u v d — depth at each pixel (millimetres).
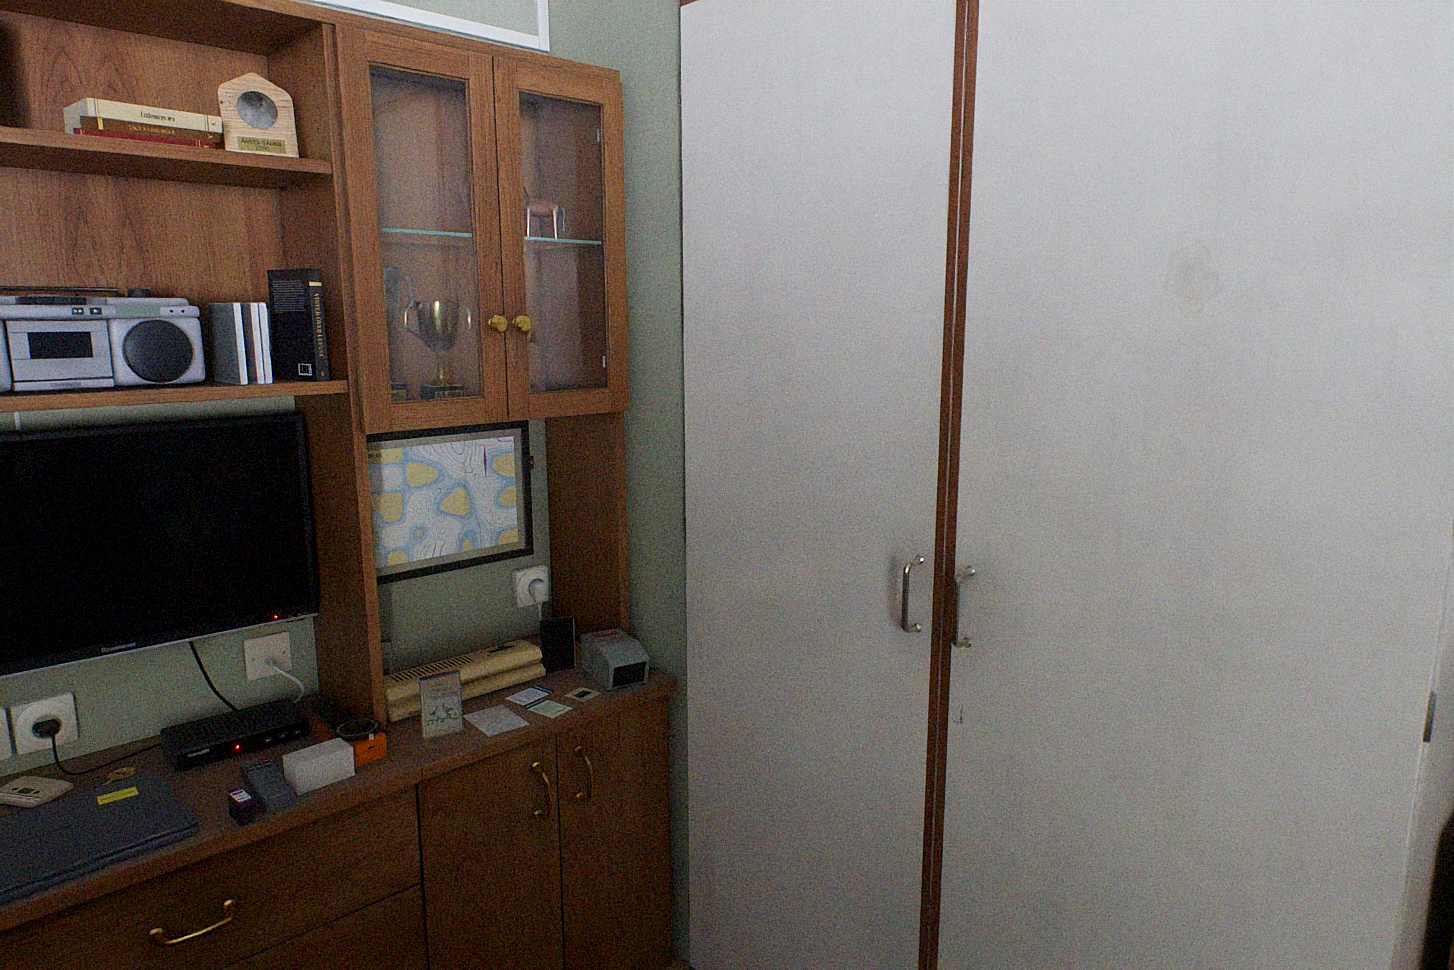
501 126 1642
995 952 1428
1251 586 1096
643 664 1862
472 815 1654
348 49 1451
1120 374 1177
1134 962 1263
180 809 1373
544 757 1745
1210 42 1056
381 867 1547
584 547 2065
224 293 1629
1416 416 960
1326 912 1081
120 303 1373
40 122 1426
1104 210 1166
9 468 1381
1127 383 1172
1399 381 967
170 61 1530
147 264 1545
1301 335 1026
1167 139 1102
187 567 1555
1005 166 1255
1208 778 1160
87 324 1306
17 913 1187
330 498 1667
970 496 1359
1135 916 1254
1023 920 1384
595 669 1896
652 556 1967
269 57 1616
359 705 1691
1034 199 1231
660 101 1771
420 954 1619
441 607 2019
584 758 1774
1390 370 971
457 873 1649
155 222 1545
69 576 1448
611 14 1844
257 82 1519
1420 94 925
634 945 1968
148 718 1657
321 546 1731
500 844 1703
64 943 1246
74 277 1480
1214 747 1150
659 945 2019
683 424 1840
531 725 1704
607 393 1873
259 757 1545
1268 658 1092
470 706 1787
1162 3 1087
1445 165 918
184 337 1390
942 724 1446
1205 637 1142
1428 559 968
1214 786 1156
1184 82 1081
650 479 1939
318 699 1661
